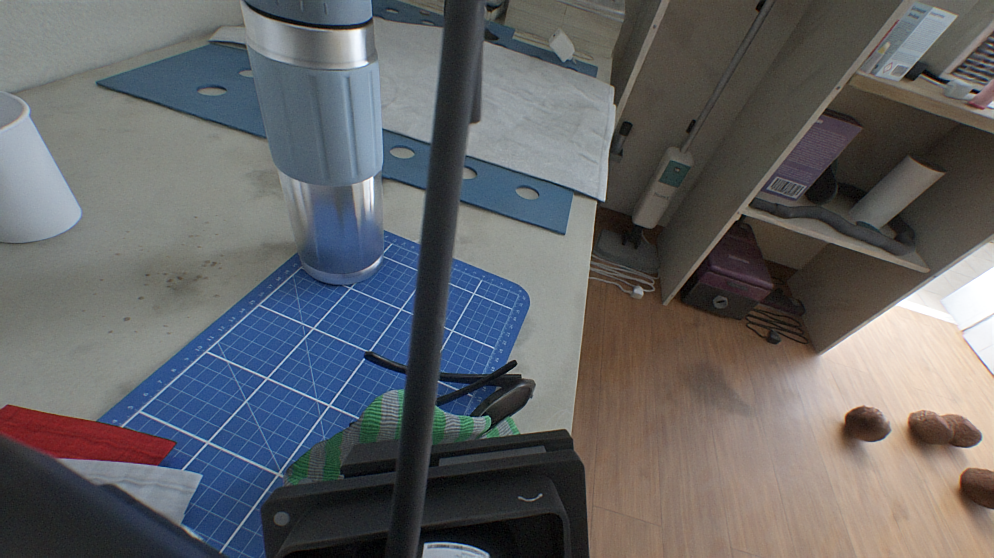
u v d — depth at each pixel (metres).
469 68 0.058
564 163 0.577
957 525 1.204
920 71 1.008
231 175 0.415
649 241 1.862
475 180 0.504
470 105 0.060
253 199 0.398
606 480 1.052
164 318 0.294
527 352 0.348
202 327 0.296
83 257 0.312
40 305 0.280
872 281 1.449
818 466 1.233
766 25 1.245
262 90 0.228
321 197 0.274
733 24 1.260
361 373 0.296
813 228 1.266
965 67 1.096
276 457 0.247
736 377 1.406
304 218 0.290
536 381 0.330
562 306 0.396
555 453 0.139
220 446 0.244
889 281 1.384
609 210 1.833
